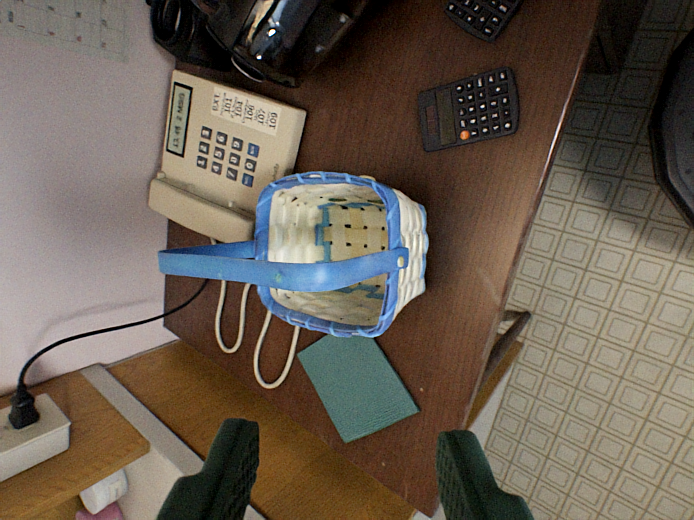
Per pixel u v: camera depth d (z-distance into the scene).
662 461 0.999
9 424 0.530
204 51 0.560
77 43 0.565
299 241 0.512
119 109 0.641
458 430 0.124
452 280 0.459
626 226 0.969
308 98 0.535
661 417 0.987
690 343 0.933
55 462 0.543
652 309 0.964
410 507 0.586
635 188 0.948
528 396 1.161
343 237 0.532
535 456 1.176
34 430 0.530
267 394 0.675
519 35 0.384
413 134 0.459
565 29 0.362
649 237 0.947
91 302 0.704
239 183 0.577
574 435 1.106
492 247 0.428
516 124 0.390
